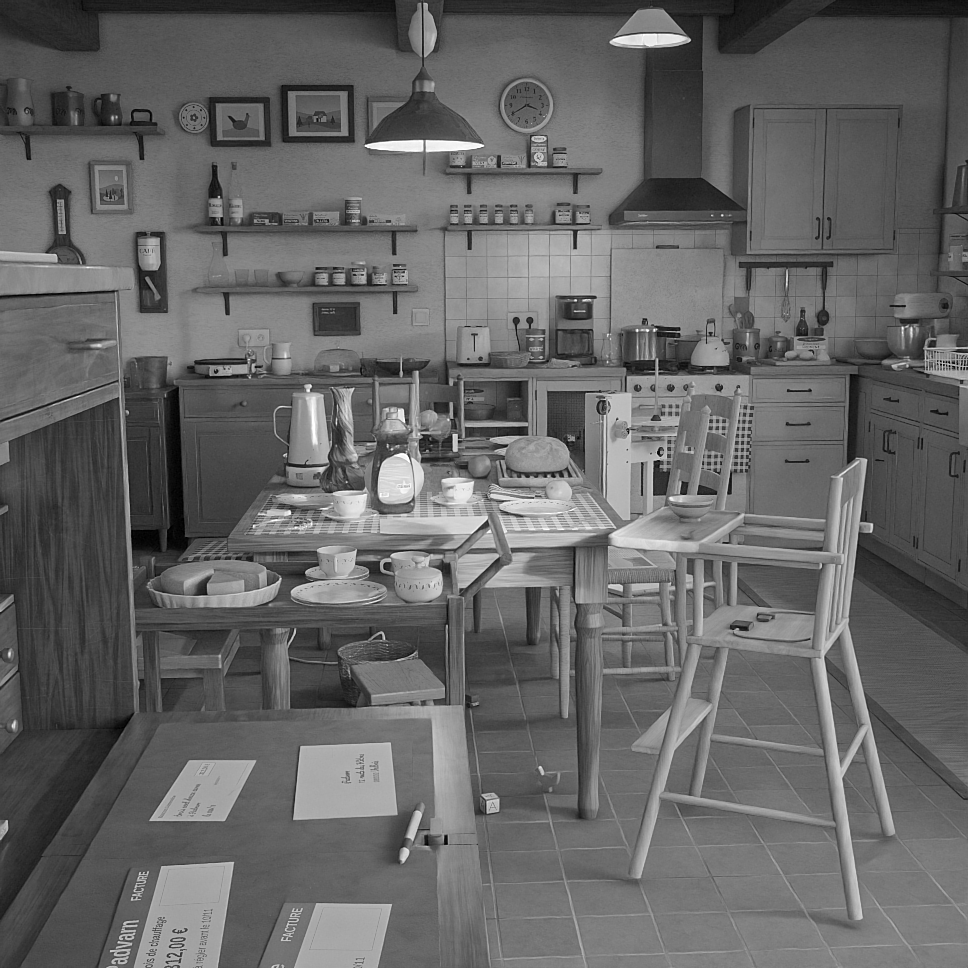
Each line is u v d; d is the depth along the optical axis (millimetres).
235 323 6772
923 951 2642
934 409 5516
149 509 6483
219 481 6479
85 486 1694
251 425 6444
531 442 3830
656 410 5976
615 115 6715
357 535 3066
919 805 3369
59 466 1688
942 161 6841
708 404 4786
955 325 6704
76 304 1466
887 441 5977
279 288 6560
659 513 3209
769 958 2618
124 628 1725
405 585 2642
